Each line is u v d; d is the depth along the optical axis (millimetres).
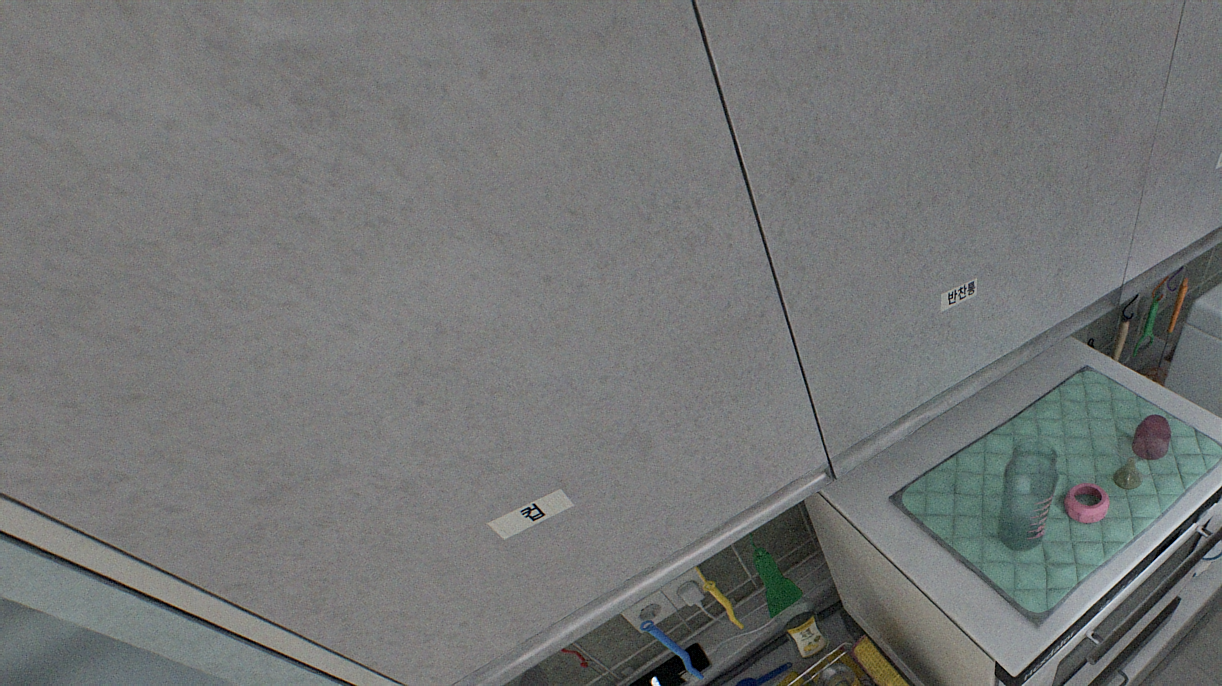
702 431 559
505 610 528
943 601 688
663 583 643
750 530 687
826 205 509
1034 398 911
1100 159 721
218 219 291
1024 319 810
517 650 562
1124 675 1156
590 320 434
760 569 815
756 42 402
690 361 508
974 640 671
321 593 419
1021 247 717
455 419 412
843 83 458
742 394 565
